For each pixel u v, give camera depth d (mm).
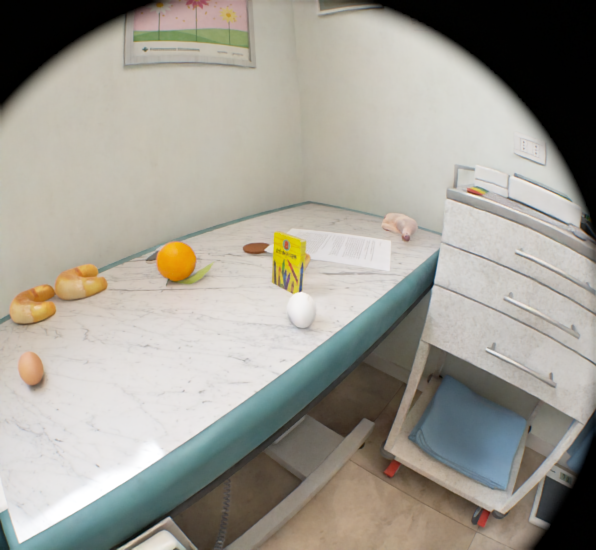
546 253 354
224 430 320
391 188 985
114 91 578
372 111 866
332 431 1028
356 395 1278
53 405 337
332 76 877
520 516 651
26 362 347
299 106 1052
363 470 978
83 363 409
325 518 843
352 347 454
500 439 771
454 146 729
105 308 542
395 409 1192
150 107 680
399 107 787
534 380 452
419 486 886
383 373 1375
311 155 1152
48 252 664
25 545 174
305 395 401
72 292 566
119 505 242
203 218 992
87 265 655
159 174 811
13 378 379
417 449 857
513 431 760
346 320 469
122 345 443
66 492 237
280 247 530
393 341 1283
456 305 550
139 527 263
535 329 427
